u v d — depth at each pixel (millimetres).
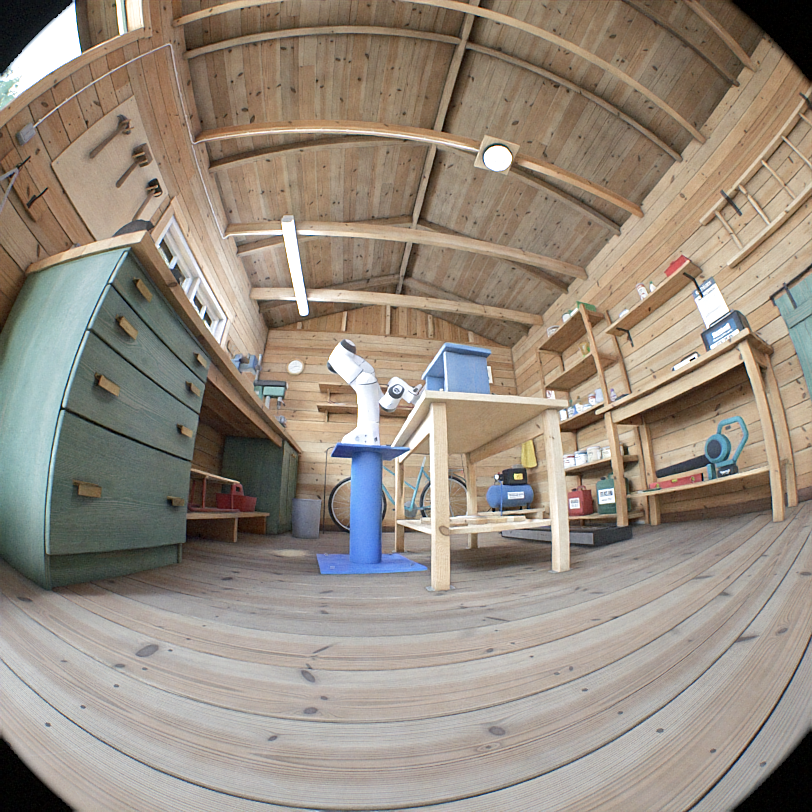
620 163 1563
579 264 2646
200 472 1285
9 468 299
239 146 1543
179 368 888
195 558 993
